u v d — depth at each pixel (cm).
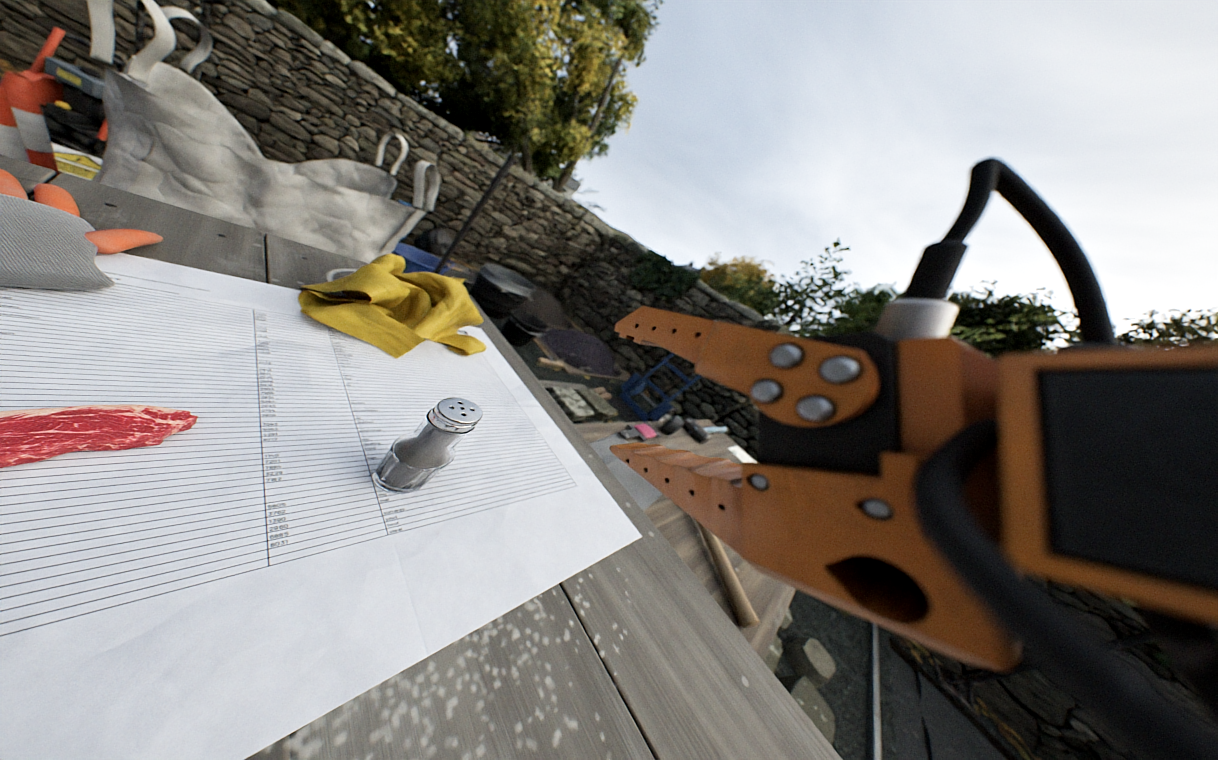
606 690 22.0
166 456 20.1
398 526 23.7
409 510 25.1
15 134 111.9
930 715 162.1
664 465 10.5
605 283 417.1
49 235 26.5
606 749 19.4
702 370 8.2
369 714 15.9
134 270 30.4
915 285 6.6
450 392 39.9
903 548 5.4
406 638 18.8
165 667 14.0
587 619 25.4
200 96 145.4
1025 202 6.3
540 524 30.5
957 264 6.3
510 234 385.8
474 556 24.8
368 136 287.5
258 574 17.8
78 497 16.7
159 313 28.0
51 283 24.1
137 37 179.3
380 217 150.1
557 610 24.8
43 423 17.7
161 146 106.7
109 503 17.1
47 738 11.6
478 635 20.8
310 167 177.8
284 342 32.7
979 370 5.4
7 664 12.3
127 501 17.5
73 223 28.9
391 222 153.8
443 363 44.4
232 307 32.9
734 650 30.2
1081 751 170.2
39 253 24.9
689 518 70.8
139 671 13.6
